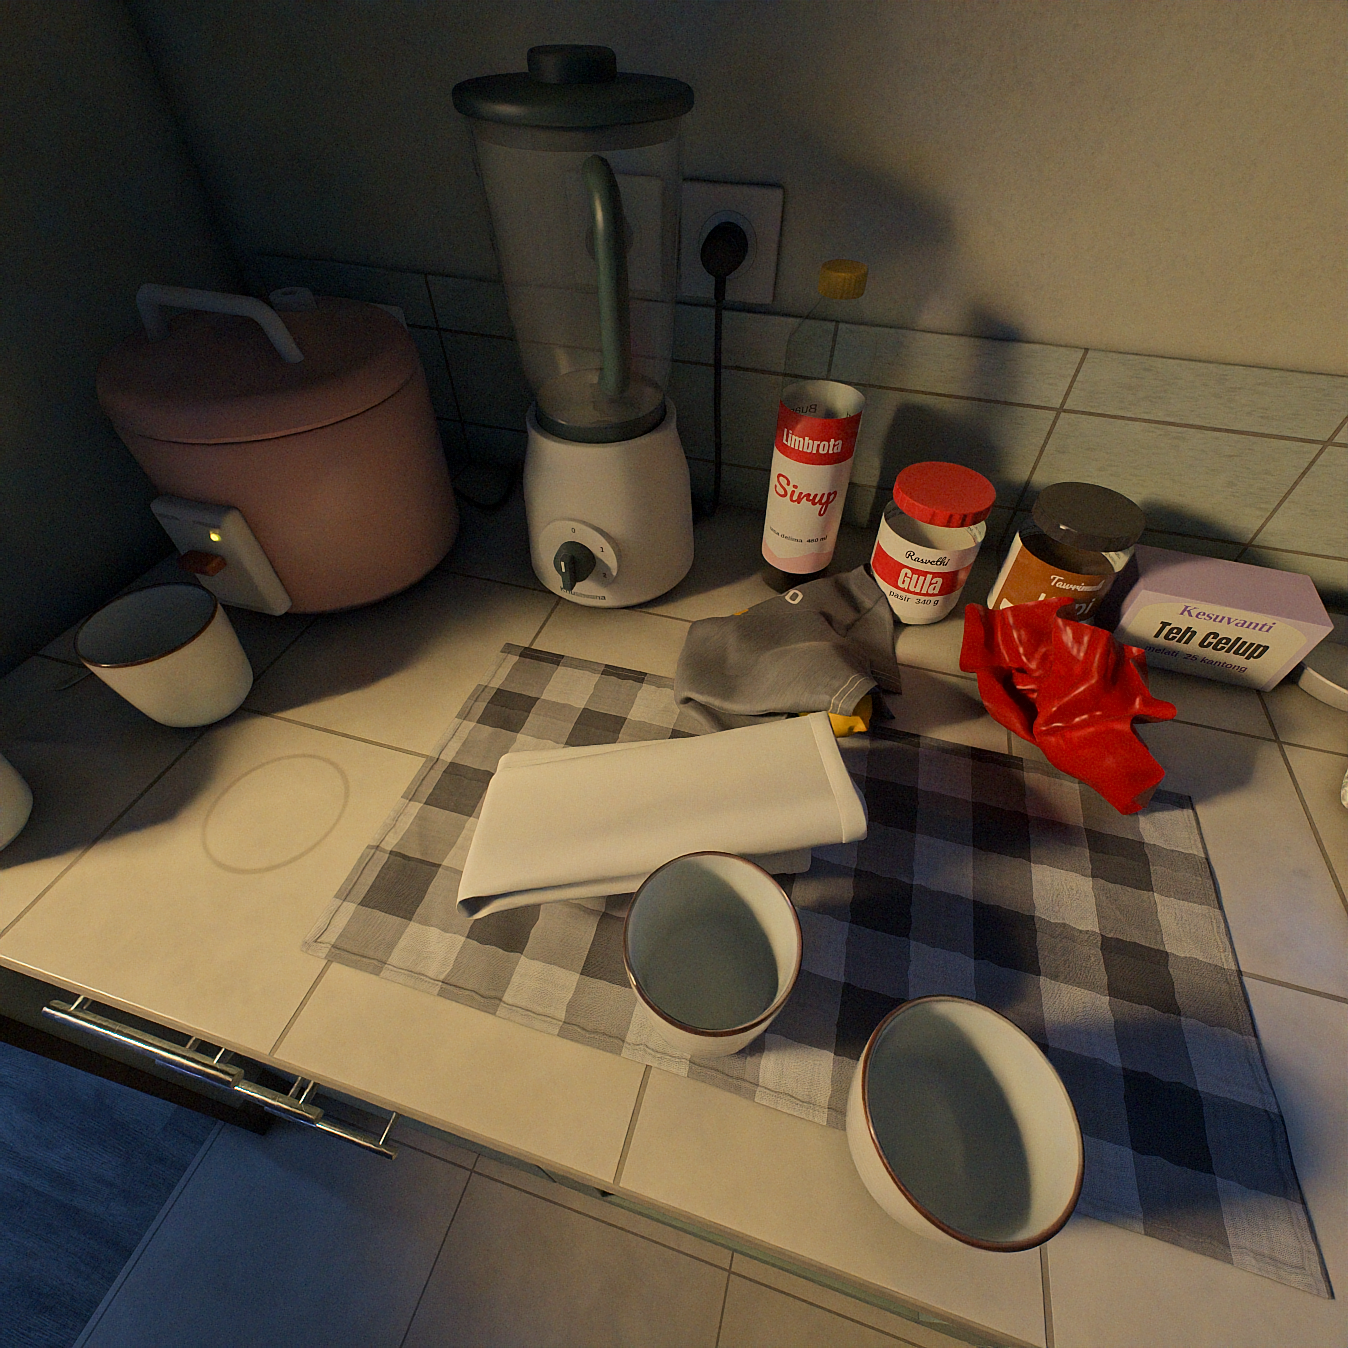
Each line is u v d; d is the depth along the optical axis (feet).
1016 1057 0.985
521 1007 1.243
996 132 1.525
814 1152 1.100
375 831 1.493
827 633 1.862
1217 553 2.033
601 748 1.526
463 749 1.644
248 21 1.788
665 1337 2.909
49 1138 3.378
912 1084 1.138
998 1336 0.964
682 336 2.022
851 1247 1.020
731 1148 1.102
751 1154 1.097
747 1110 1.139
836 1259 1.011
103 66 1.824
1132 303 1.677
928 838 1.490
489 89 1.224
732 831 1.177
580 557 1.775
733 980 1.251
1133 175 1.512
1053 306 1.727
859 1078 0.936
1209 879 1.428
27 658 1.938
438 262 2.099
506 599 2.037
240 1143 3.366
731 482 2.331
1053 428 1.911
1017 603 1.841
